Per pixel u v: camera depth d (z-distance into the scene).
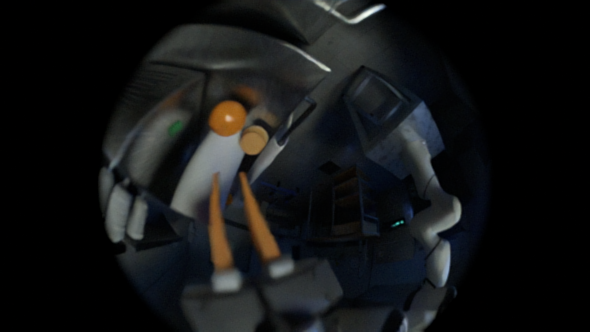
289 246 3.322
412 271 1.112
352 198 1.534
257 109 0.230
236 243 2.609
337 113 1.065
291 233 3.529
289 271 0.091
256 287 0.063
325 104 1.004
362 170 1.722
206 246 2.091
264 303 0.052
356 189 1.764
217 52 0.100
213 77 0.148
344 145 1.413
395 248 1.317
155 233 0.344
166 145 0.132
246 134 0.234
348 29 0.310
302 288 0.075
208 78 0.147
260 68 0.148
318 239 1.687
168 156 0.152
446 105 0.343
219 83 0.165
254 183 2.569
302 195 2.779
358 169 1.657
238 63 0.133
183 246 1.359
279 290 0.068
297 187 2.453
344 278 2.354
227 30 0.062
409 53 0.251
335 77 0.745
